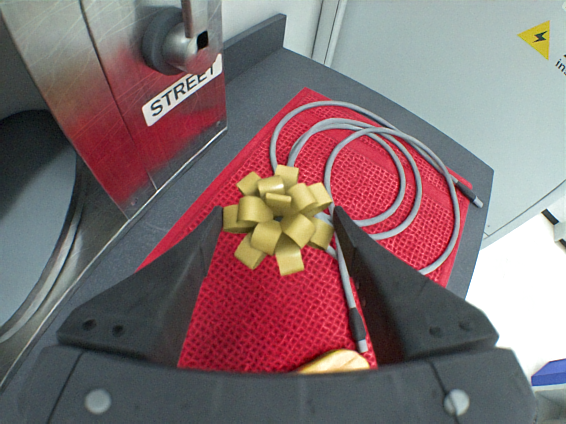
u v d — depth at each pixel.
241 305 0.233
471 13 0.320
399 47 0.460
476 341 0.064
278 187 0.156
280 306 0.235
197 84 0.223
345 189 0.296
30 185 0.237
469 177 0.326
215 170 0.298
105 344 0.065
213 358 0.210
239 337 0.220
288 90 0.367
